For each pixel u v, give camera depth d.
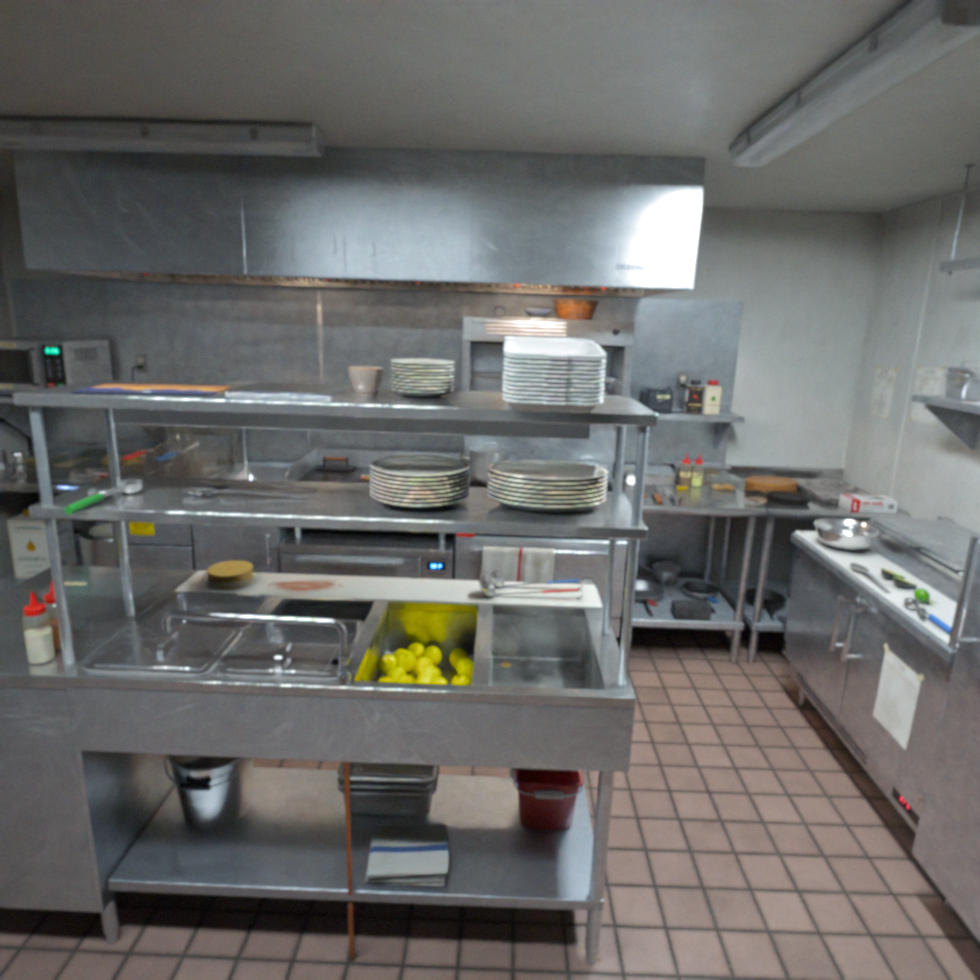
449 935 2.031
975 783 1.921
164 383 1.887
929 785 2.124
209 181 2.782
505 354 1.514
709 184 3.236
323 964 1.925
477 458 3.863
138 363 4.099
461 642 2.267
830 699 2.850
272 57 1.809
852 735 2.664
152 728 1.746
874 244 3.876
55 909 1.894
